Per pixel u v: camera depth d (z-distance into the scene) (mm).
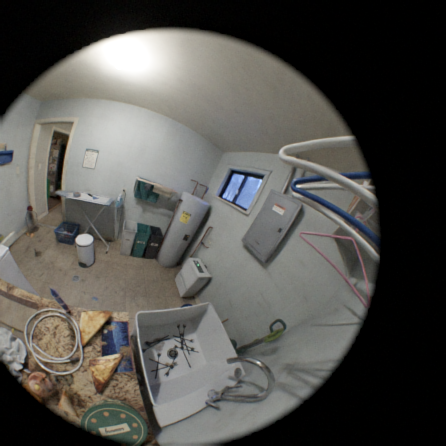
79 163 1071
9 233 533
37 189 1059
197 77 254
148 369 381
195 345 616
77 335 217
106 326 311
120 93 516
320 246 363
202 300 1520
